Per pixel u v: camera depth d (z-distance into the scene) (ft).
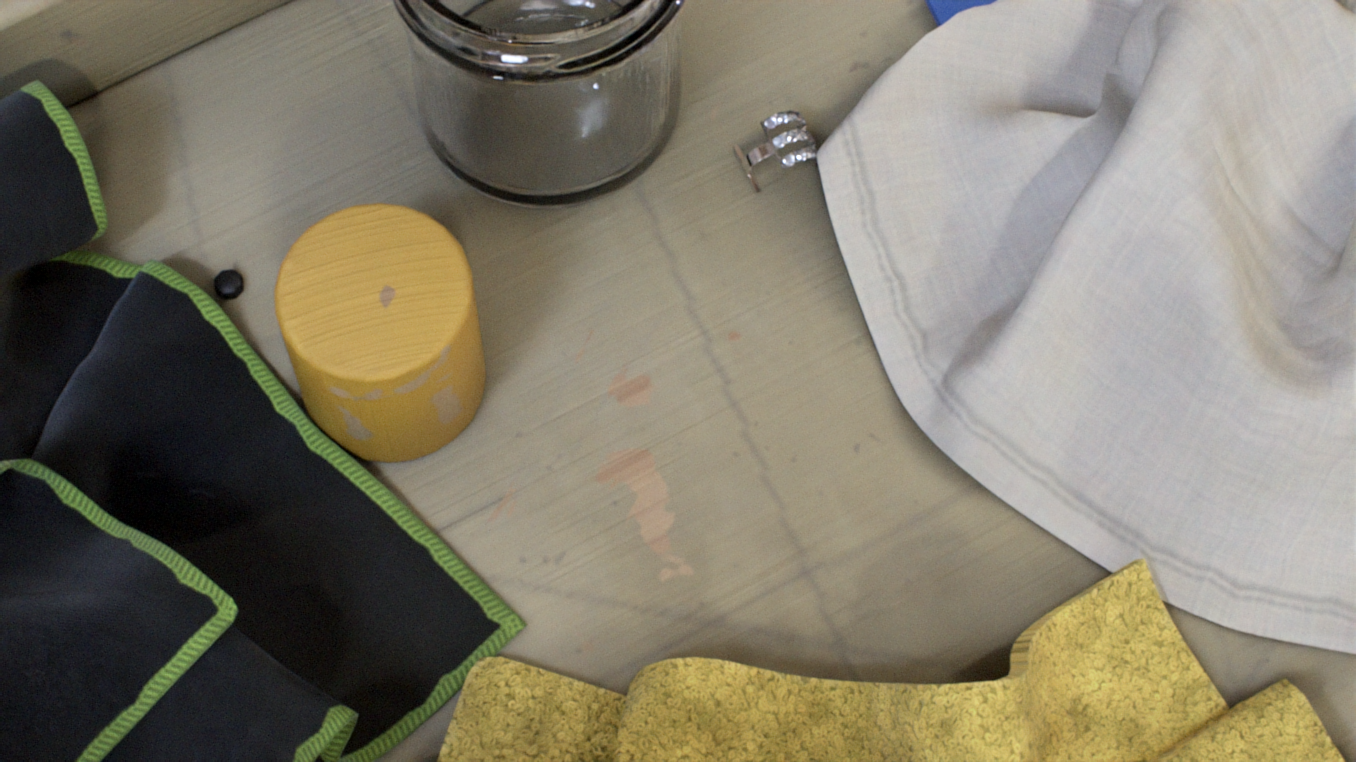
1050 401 1.611
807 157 1.694
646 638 1.564
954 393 1.615
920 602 1.577
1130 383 1.604
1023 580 1.585
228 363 1.633
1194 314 1.568
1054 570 1.588
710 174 1.721
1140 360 1.598
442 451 1.622
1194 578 1.581
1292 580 1.579
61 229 1.578
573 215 1.705
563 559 1.588
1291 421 1.531
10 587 1.446
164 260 1.686
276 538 1.588
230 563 1.578
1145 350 1.595
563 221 1.702
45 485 1.481
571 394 1.642
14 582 1.451
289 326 1.499
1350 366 1.537
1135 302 1.595
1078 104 1.735
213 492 1.600
